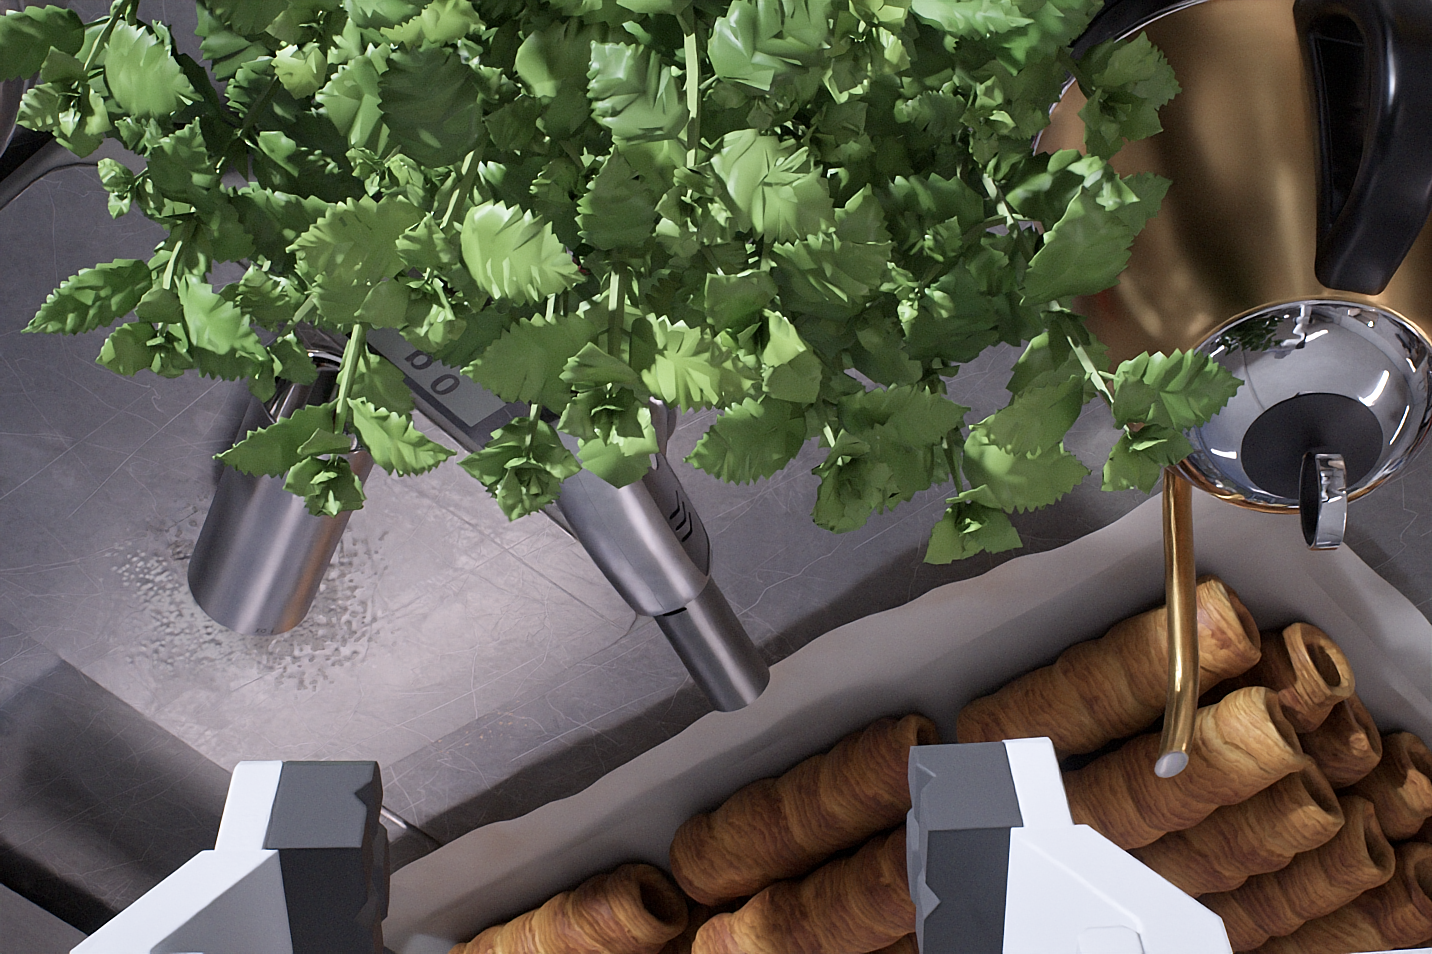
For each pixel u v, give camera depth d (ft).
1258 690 2.946
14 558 2.951
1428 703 3.223
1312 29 2.176
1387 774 3.178
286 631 2.824
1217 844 3.040
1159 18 2.280
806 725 3.280
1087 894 0.712
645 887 3.496
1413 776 3.153
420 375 2.718
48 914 3.604
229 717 3.160
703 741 3.281
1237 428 2.127
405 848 3.516
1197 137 2.166
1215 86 2.187
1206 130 2.165
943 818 0.748
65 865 3.582
